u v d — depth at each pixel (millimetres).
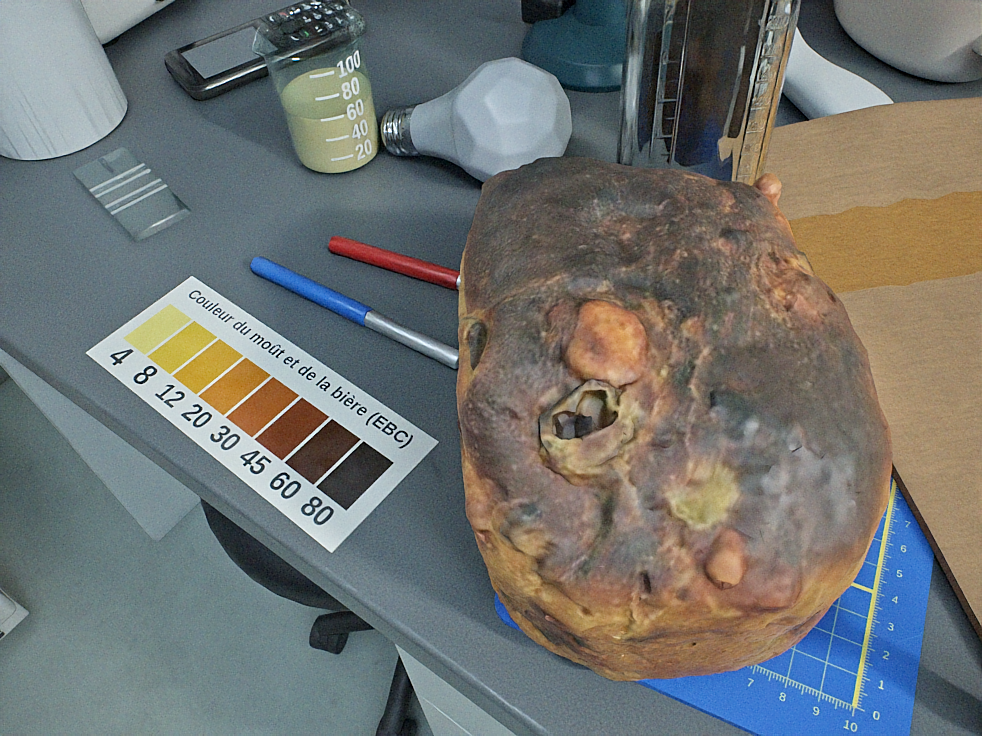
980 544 270
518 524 205
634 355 211
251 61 483
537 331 222
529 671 259
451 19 522
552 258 237
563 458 204
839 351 216
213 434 325
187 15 546
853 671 250
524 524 205
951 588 268
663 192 252
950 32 410
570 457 203
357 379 339
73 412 1047
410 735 1062
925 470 287
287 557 305
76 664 1187
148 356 353
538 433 210
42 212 422
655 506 199
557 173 261
